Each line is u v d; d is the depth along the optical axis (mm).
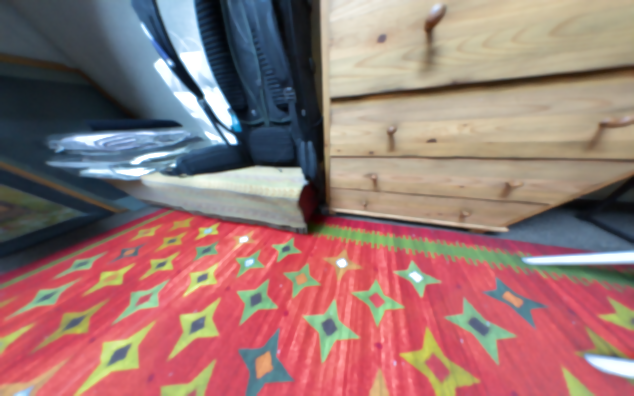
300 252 550
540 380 263
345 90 287
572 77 211
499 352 296
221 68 357
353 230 642
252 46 316
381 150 380
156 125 680
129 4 493
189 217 811
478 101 256
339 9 209
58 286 482
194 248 600
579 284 399
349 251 542
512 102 247
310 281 449
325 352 310
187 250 592
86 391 281
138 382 288
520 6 174
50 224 722
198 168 485
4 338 364
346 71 263
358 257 516
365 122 333
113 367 308
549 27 180
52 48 679
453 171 381
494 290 398
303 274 471
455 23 194
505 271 442
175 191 538
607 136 252
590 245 509
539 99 236
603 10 164
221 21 301
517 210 434
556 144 278
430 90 260
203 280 472
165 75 490
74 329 372
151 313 393
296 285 440
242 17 294
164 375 294
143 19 245
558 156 293
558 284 402
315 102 443
